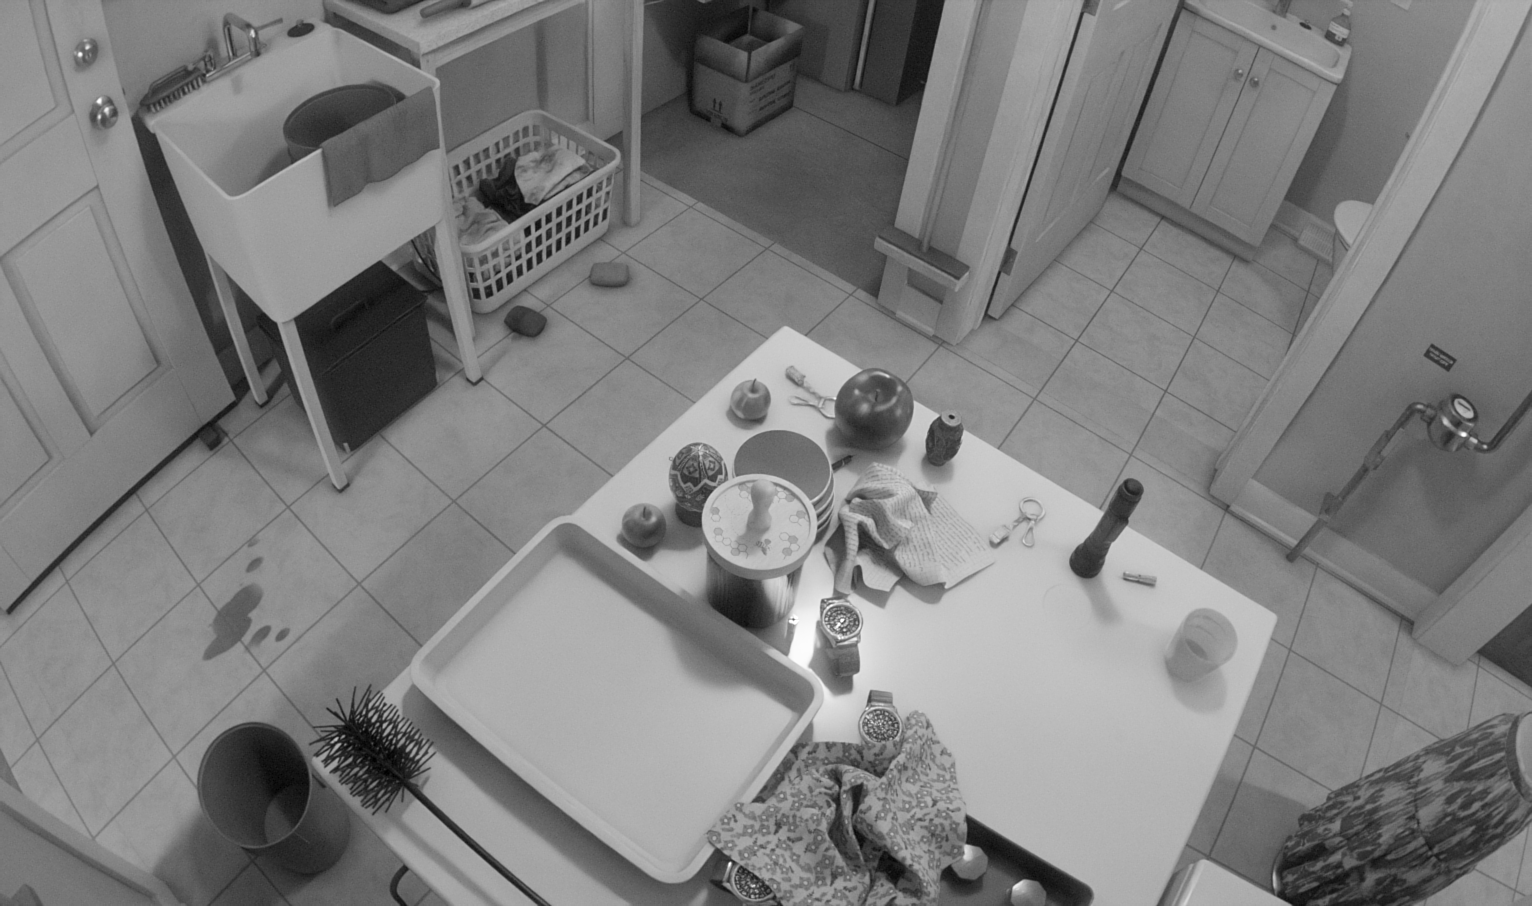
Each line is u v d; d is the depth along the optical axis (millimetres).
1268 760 1839
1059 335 2694
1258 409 2229
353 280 2010
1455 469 1880
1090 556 924
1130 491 850
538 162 2562
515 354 2327
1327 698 1964
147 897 1113
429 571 1865
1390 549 2116
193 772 1418
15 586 1486
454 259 2125
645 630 828
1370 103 2871
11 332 1308
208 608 1672
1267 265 3153
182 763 1423
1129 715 840
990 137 2129
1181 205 3123
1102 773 794
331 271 1614
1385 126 2883
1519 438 1730
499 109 2547
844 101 3426
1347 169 3070
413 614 1788
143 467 1810
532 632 805
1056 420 2458
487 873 648
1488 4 1308
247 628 1667
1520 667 2025
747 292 2615
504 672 773
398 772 648
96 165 1371
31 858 750
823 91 3456
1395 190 1638
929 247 2409
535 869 659
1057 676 861
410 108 1557
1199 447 2471
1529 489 1772
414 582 1839
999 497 1002
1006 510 991
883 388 991
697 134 3131
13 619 1480
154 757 1408
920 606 895
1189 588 952
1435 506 1966
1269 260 3178
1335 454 2074
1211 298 2950
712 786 737
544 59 2595
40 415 1452
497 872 650
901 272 2543
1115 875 725
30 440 1445
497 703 751
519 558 815
